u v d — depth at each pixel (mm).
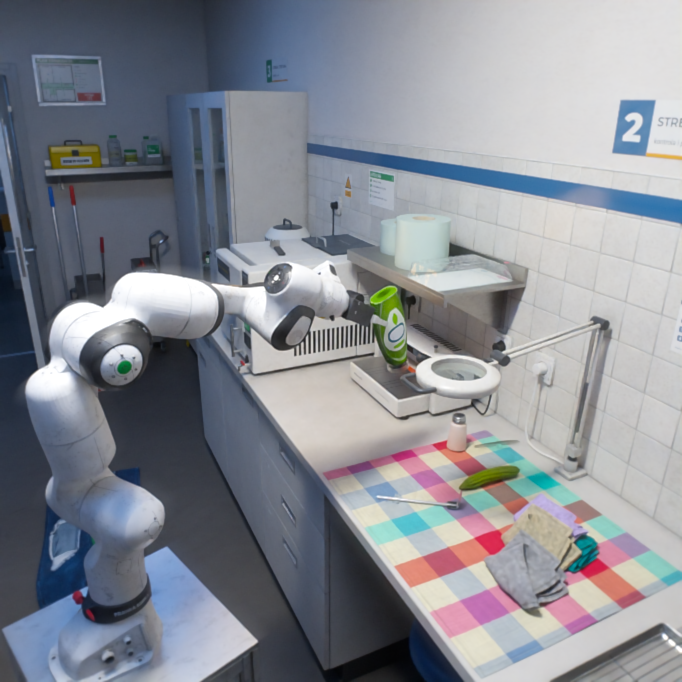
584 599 1197
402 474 1612
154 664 1158
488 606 1183
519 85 1634
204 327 1058
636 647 1065
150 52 4298
